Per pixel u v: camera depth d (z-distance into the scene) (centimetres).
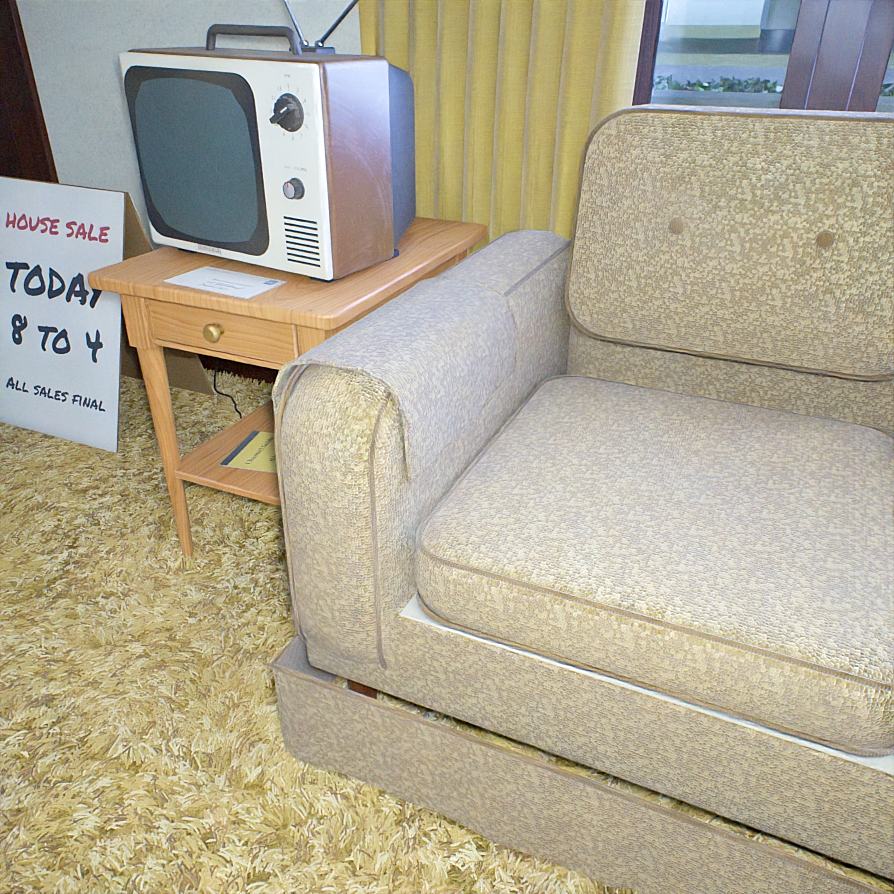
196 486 179.7
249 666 130.6
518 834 98.4
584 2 139.9
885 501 96.2
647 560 84.7
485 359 104.6
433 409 91.4
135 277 125.0
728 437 108.7
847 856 84.1
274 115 108.6
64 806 108.4
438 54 155.1
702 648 77.2
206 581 149.9
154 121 123.9
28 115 220.0
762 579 82.0
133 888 98.4
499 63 151.4
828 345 116.1
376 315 101.8
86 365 190.7
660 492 96.3
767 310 116.8
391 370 87.5
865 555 86.2
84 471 184.7
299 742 109.6
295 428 88.6
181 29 191.4
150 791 111.0
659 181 117.6
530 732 96.1
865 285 111.2
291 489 91.4
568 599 81.8
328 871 100.2
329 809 108.1
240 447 152.9
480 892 98.1
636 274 123.0
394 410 87.6
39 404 198.9
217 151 119.2
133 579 150.1
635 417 114.0
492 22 148.9
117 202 179.0
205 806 108.9
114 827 105.5
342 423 86.3
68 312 190.2
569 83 146.0
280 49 183.0
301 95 107.9
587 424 112.0
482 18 147.9
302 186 113.6
